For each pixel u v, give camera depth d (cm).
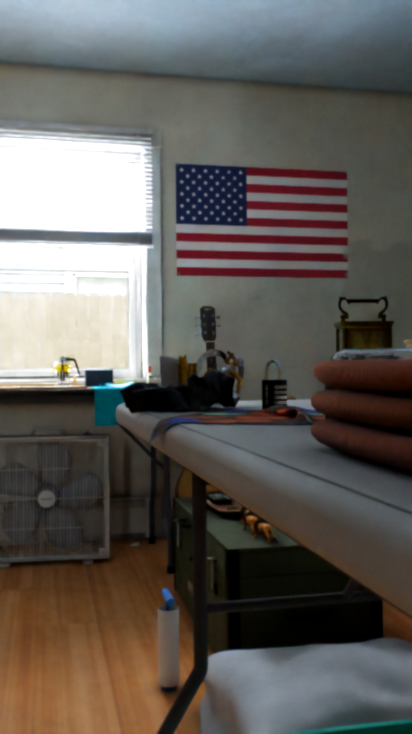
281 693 149.9
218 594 197.7
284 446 56.0
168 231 360.4
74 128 345.7
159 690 185.4
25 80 346.7
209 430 72.1
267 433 67.9
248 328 368.6
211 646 206.7
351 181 380.8
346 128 380.4
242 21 306.3
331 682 150.5
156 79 359.7
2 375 351.6
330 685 149.5
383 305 384.0
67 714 173.2
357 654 158.8
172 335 360.4
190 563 235.4
